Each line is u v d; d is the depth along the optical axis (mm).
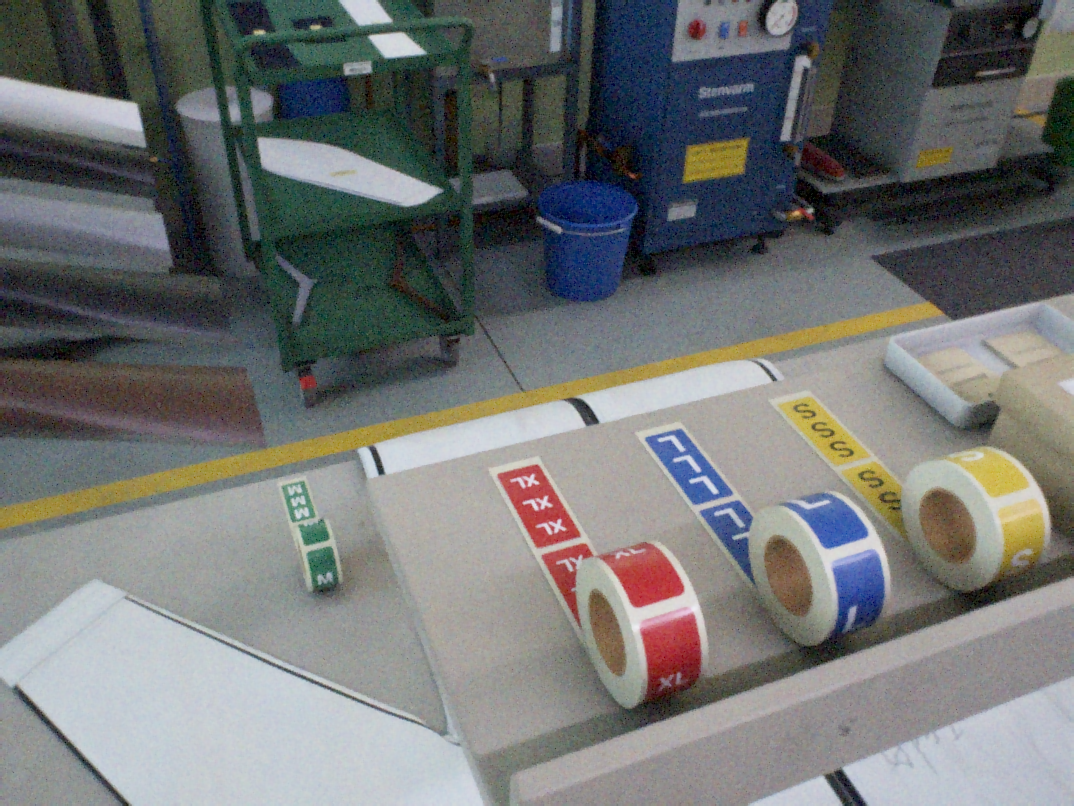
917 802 763
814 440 564
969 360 622
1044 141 3715
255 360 2562
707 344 2685
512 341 2668
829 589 410
